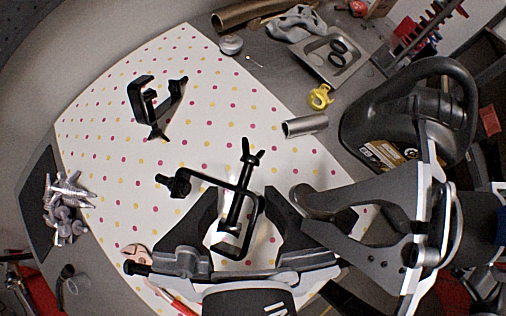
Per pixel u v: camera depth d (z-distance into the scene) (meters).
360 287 1.053
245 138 0.157
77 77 0.242
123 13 0.227
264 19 0.383
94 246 0.204
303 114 0.335
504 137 0.323
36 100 0.166
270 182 0.286
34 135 0.198
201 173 0.174
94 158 0.245
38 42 0.101
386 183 0.092
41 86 0.163
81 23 0.163
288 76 0.357
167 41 0.339
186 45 0.341
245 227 0.261
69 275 0.153
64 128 0.243
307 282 0.089
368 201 0.098
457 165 0.790
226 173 0.280
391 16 0.656
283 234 0.139
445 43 0.476
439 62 0.120
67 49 0.175
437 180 0.078
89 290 0.170
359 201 0.097
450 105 0.142
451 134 0.151
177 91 0.280
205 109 0.304
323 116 0.299
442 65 0.117
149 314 0.188
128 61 0.310
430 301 1.027
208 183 0.271
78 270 0.177
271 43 0.381
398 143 0.219
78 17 0.148
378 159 0.281
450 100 0.142
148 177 0.257
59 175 0.204
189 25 0.363
